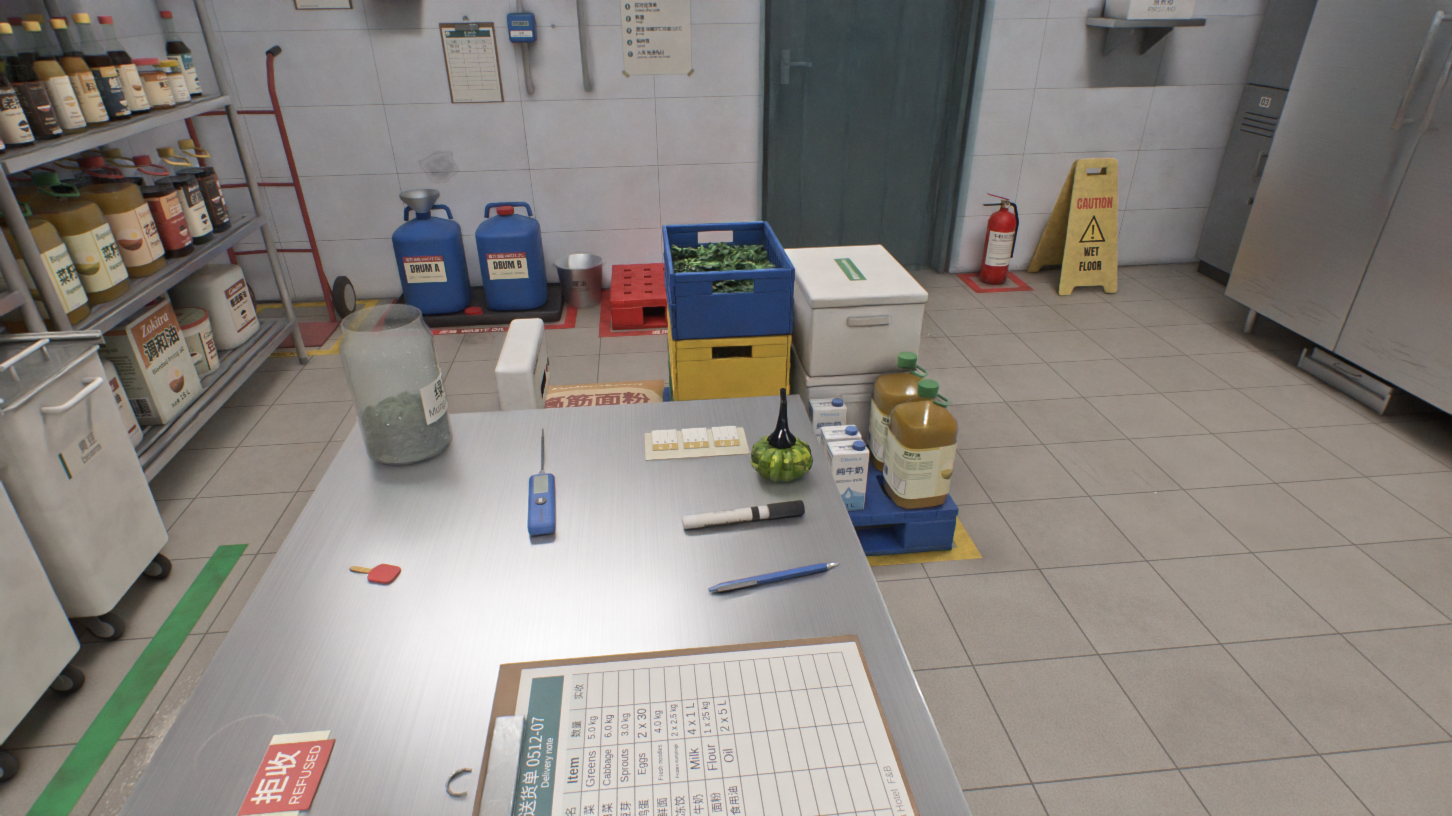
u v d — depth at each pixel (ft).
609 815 1.856
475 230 12.397
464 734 2.073
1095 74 12.209
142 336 7.522
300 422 9.201
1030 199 13.072
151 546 6.501
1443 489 7.793
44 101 6.290
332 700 2.175
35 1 8.402
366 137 11.587
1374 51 8.654
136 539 6.314
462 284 11.801
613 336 11.309
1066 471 8.140
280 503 7.778
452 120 11.595
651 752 2.006
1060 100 12.345
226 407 9.543
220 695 2.194
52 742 5.354
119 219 7.300
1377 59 8.625
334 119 11.428
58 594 5.804
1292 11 11.099
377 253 12.414
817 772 1.951
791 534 2.801
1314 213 9.544
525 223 11.546
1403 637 6.074
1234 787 4.973
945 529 6.917
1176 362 10.382
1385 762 5.119
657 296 11.427
